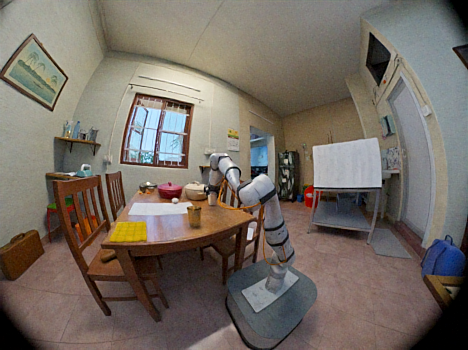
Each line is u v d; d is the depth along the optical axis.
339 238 0.626
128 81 1.029
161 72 1.354
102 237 0.542
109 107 0.883
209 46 1.239
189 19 0.723
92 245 0.364
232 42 1.160
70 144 0.510
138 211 0.435
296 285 0.239
